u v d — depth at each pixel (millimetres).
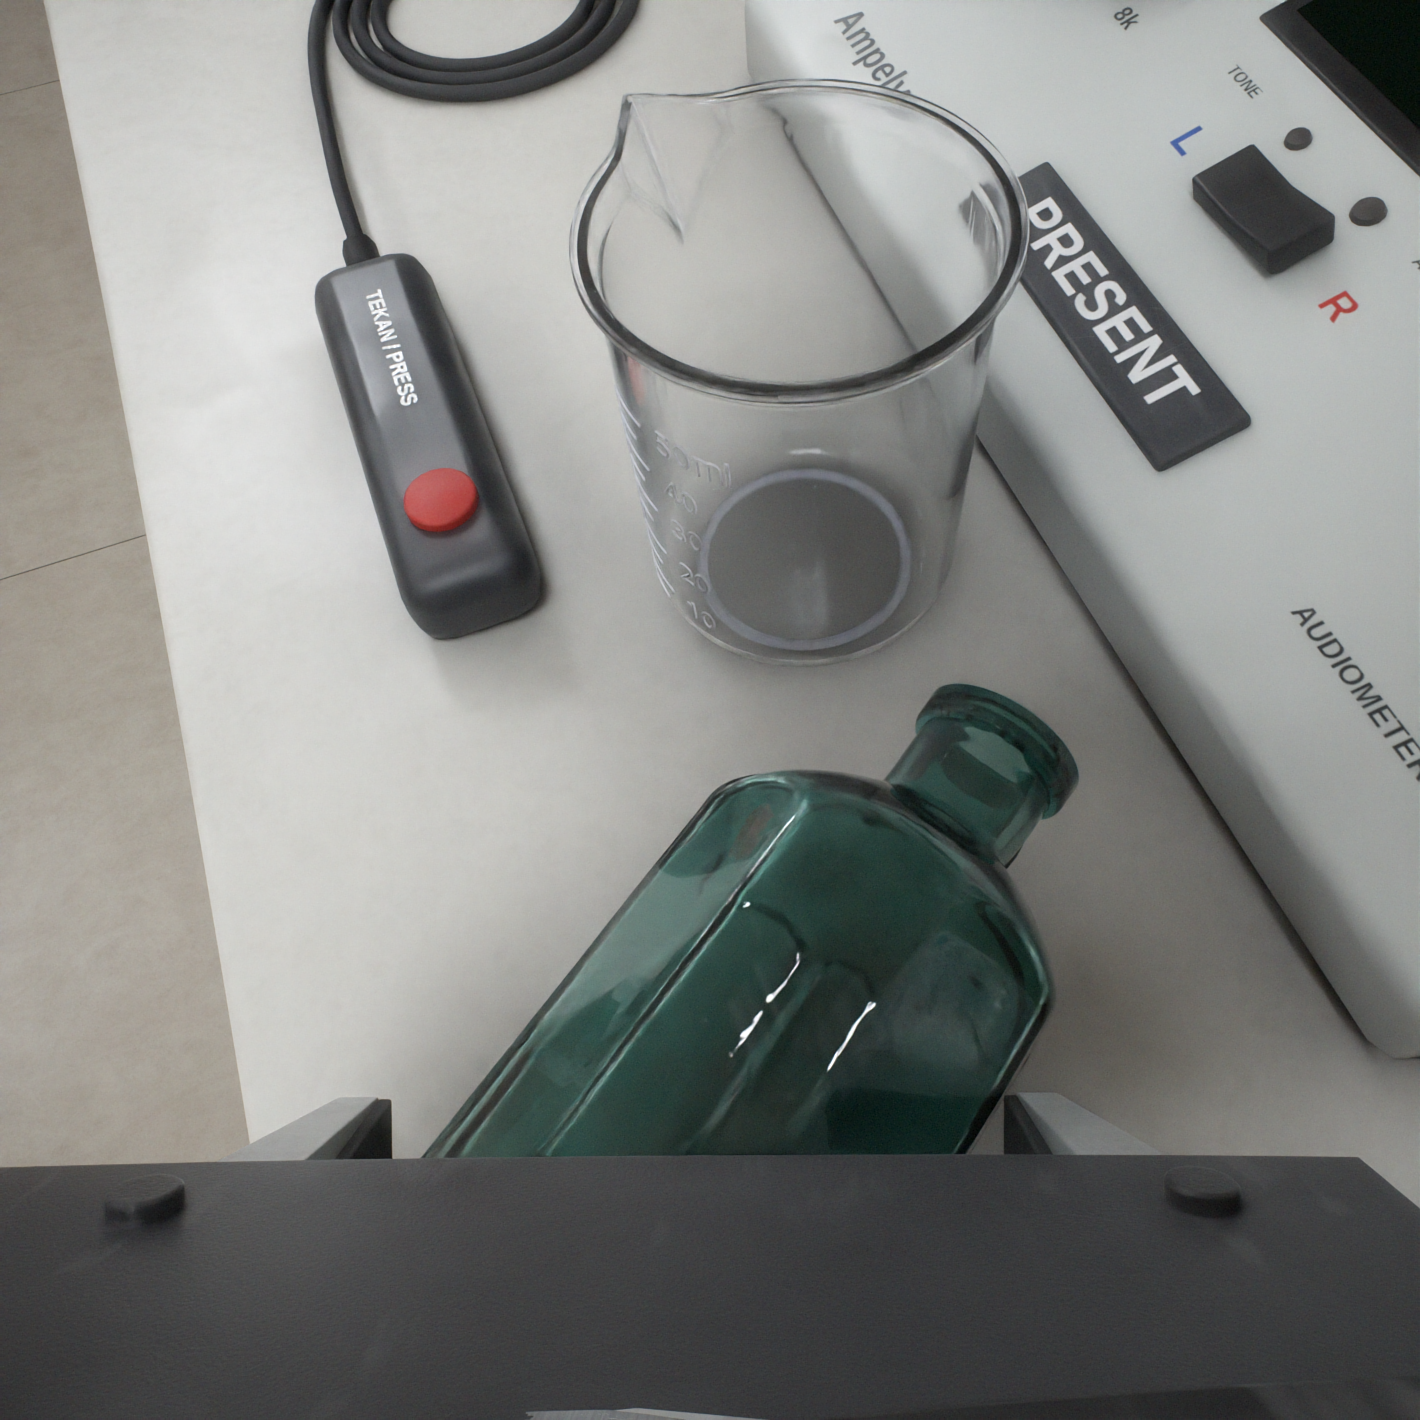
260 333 335
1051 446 262
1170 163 280
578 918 247
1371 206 258
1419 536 230
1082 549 259
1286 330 255
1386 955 206
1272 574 236
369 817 261
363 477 308
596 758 265
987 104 303
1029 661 269
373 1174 112
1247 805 230
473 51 390
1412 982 203
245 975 246
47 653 1379
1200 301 264
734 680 272
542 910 249
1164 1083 224
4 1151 1116
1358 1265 96
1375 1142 218
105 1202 104
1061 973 235
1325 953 222
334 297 308
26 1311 91
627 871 251
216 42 400
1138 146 284
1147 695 253
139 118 383
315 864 257
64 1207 107
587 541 293
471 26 396
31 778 1302
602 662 276
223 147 374
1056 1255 97
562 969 242
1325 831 215
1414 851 210
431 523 268
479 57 381
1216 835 247
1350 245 258
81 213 1741
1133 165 283
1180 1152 219
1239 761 228
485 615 273
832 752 262
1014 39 309
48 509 1481
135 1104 1128
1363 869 211
